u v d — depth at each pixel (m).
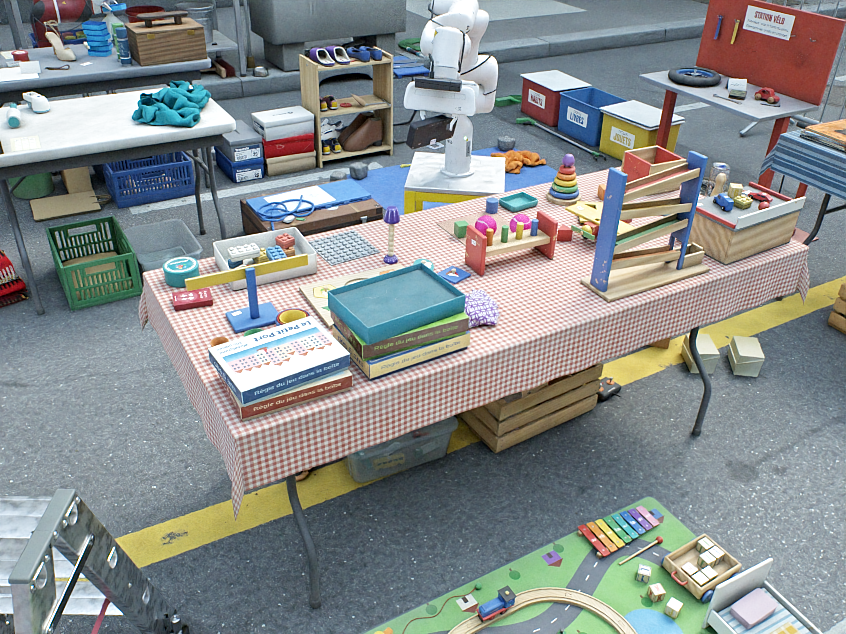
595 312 2.004
